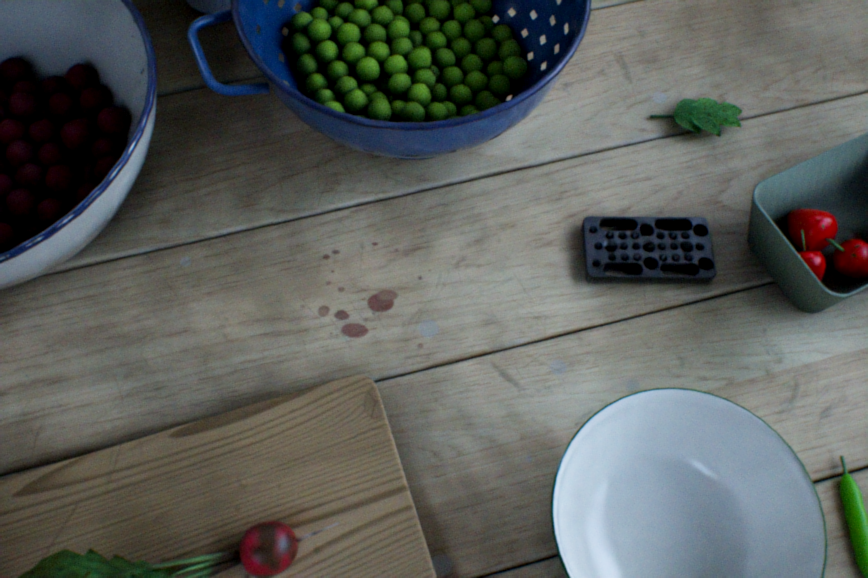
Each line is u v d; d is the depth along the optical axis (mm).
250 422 544
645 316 601
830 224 602
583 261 620
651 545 522
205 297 604
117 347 586
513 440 560
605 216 625
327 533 514
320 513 519
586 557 510
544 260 620
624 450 536
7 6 638
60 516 517
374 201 645
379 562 507
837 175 625
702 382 579
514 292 608
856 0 737
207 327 593
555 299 606
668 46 712
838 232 629
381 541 512
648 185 650
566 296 607
